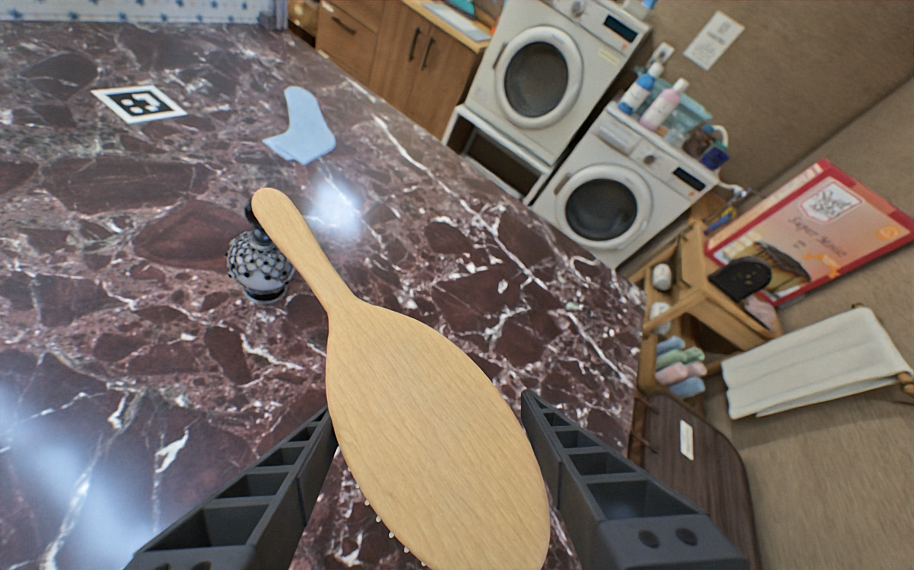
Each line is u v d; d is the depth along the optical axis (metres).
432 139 0.804
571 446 0.132
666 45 1.732
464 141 2.511
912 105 1.333
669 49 1.735
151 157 0.464
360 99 0.783
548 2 1.482
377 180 0.628
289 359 0.376
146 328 0.340
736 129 1.790
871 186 1.250
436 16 1.722
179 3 0.665
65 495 0.254
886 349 0.799
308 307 0.422
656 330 1.360
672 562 0.078
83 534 0.246
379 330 0.169
